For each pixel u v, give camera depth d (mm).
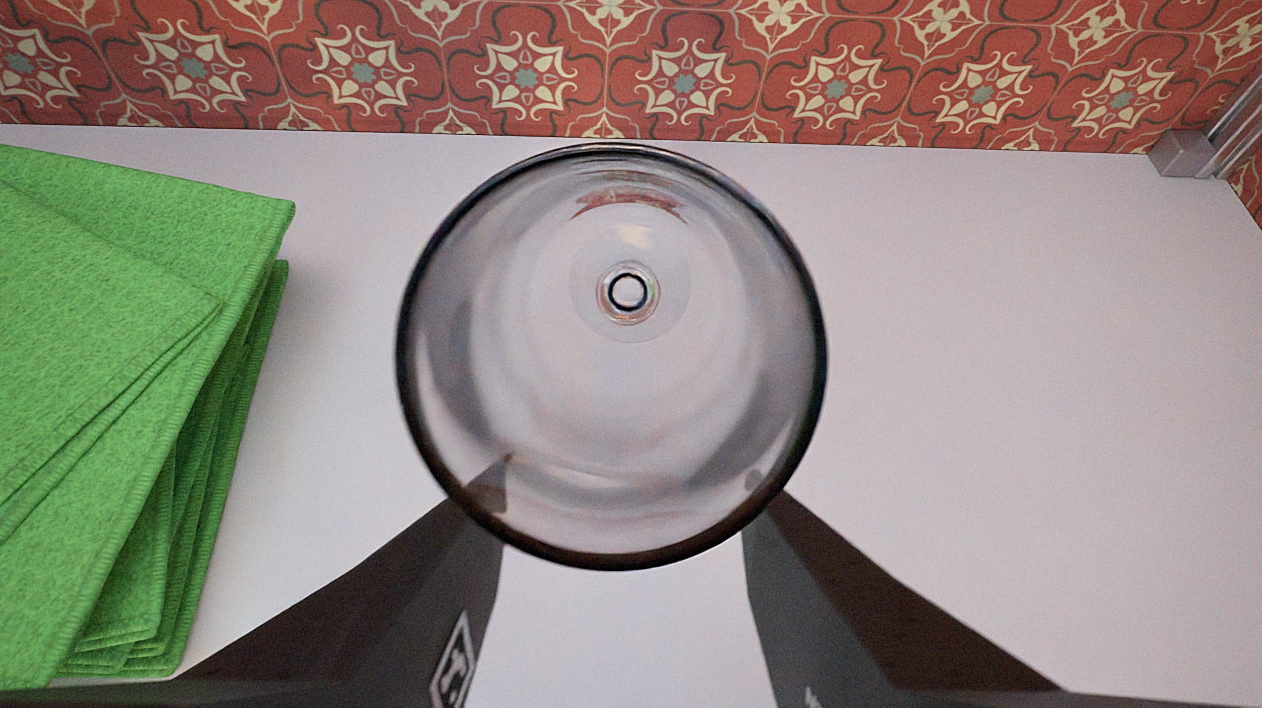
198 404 381
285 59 506
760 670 366
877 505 420
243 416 414
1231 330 514
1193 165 591
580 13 489
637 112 557
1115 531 422
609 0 483
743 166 568
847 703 81
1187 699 374
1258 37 528
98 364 328
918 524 416
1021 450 447
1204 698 375
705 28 503
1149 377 486
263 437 415
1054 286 524
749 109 559
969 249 538
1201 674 381
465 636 102
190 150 534
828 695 86
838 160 581
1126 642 388
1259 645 392
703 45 513
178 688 60
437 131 562
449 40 501
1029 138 596
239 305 361
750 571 115
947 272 524
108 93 520
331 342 453
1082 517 426
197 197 388
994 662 74
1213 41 529
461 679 102
